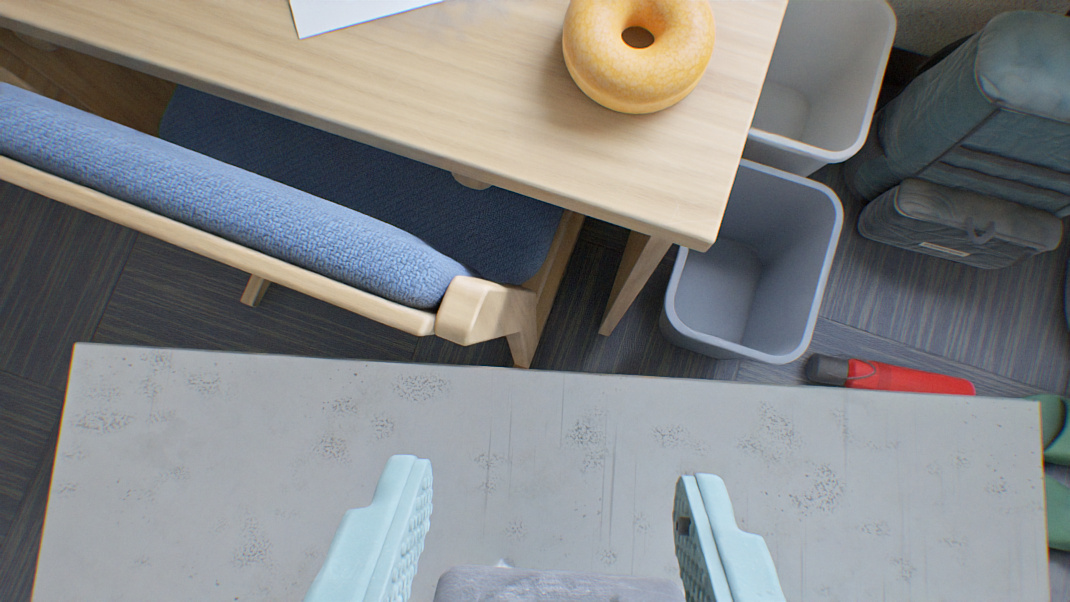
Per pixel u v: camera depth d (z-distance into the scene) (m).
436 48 0.494
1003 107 0.884
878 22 1.060
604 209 0.476
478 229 0.789
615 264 1.245
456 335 0.425
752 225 1.168
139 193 0.423
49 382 1.217
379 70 0.491
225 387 0.454
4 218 1.265
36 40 0.563
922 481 0.442
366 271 0.412
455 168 0.495
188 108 0.816
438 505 0.441
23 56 0.741
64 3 0.501
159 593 0.434
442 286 0.430
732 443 0.446
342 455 0.446
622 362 1.217
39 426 1.205
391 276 0.411
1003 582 0.432
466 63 0.492
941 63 0.988
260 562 0.436
